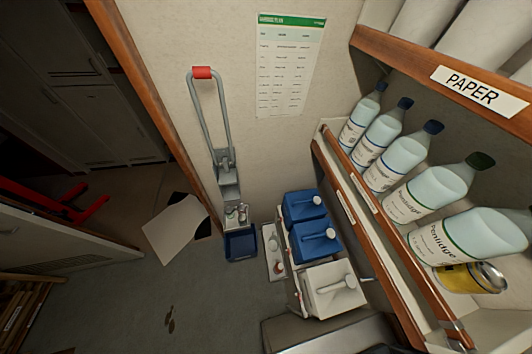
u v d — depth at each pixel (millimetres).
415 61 279
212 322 1206
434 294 289
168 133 485
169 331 1155
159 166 2124
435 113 427
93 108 1424
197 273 1399
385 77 561
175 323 1185
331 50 460
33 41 1028
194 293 1309
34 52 1068
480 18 234
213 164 644
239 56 422
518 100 176
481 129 346
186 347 1112
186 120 531
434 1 295
